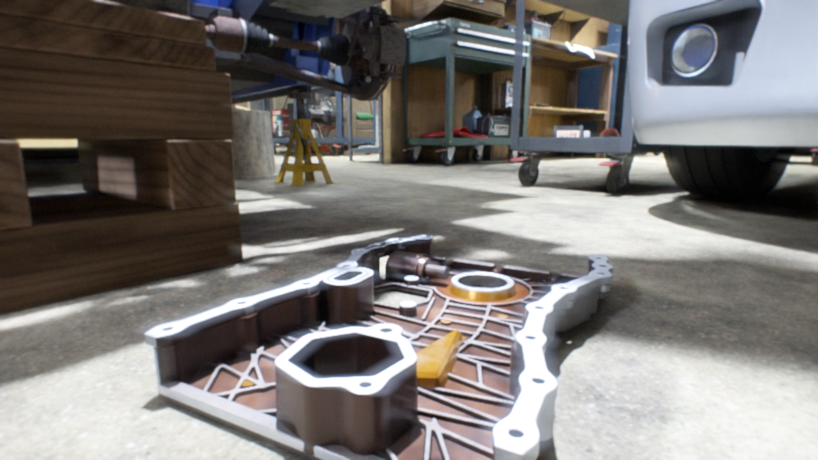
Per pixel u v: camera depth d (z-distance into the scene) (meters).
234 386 0.330
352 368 0.326
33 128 0.478
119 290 0.556
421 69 3.332
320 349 0.315
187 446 0.275
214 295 0.539
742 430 0.291
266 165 2.096
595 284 0.444
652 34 0.969
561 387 0.341
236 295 0.539
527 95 3.367
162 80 0.568
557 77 4.338
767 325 0.455
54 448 0.273
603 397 0.328
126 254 0.562
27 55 0.467
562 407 0.316
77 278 0.525
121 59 0.532
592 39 4.596
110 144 0.687
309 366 0.308
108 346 0.407
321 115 5.776
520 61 1.677
